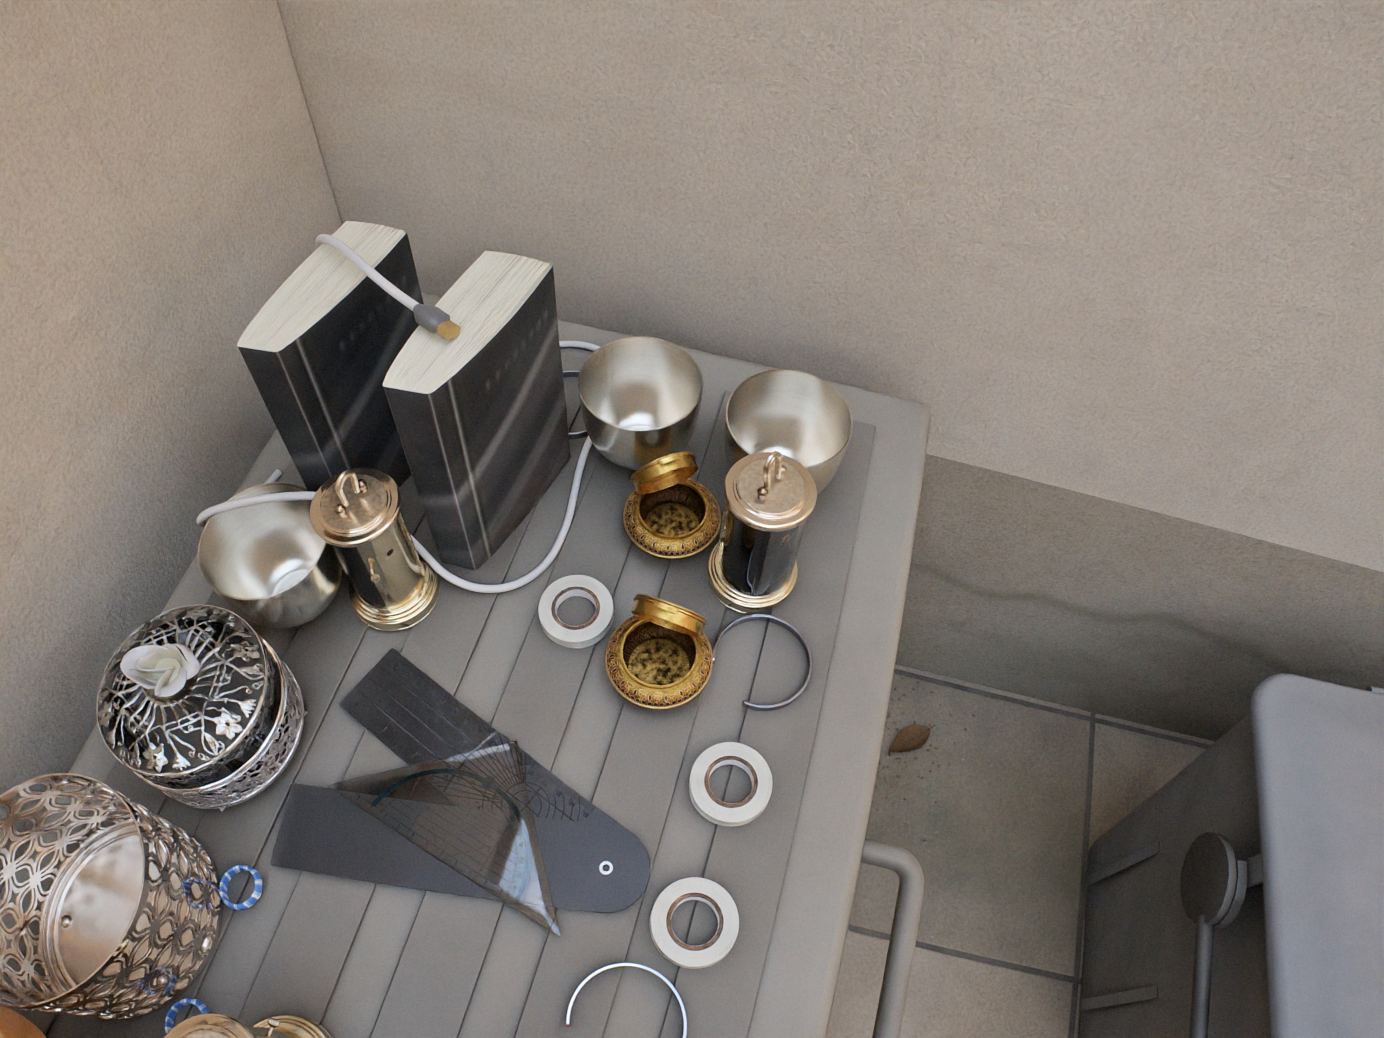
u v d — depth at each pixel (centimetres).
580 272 72.9
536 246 71.8
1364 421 61.0
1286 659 88.4
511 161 65.2
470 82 60.2
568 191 66.2
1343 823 59.7
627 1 52.3
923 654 109.0
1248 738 68.4
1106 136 50.6
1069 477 76.1
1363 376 57.9
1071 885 97.1
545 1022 42.2
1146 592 86.1
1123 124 49.6
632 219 66.8
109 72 45.6
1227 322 58.3
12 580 47.9
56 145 43.5
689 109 57.7
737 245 66.2
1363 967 53.8
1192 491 72.8
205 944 43.1
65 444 50.0
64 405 49.2
